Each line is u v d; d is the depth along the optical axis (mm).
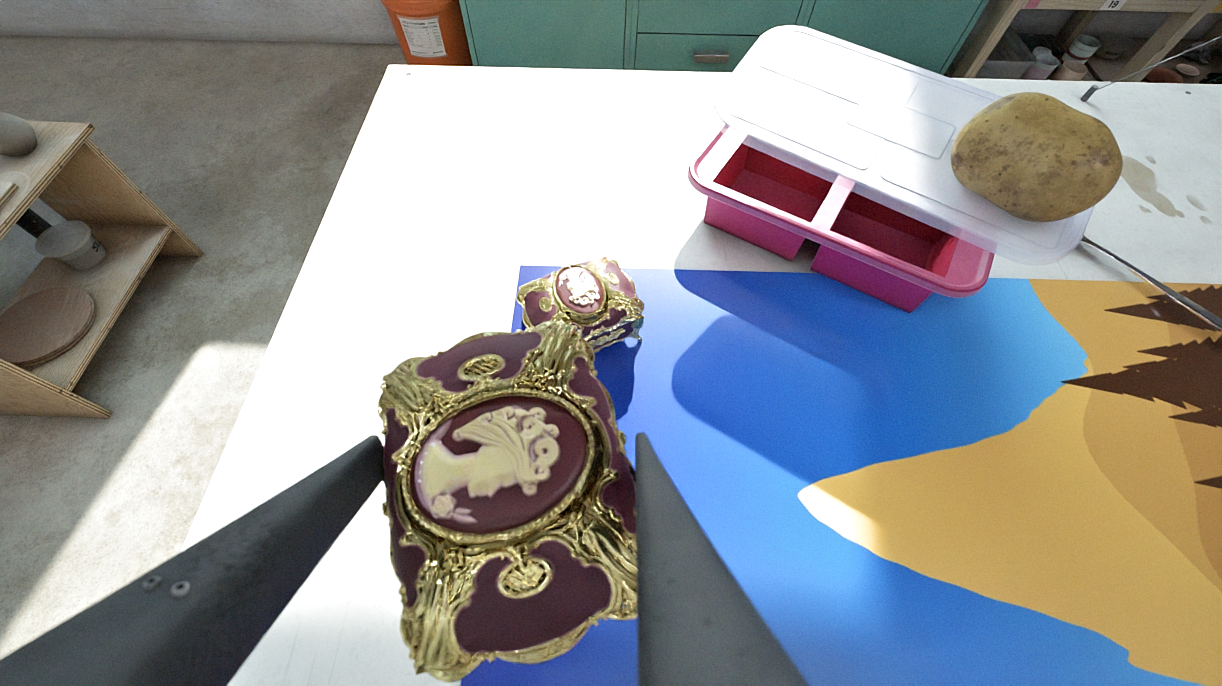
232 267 1543
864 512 408
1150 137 661
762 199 591
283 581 119
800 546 394
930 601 375
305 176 1754
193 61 2108
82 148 1223
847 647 359
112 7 2091
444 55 1898
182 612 95
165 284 1508
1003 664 355
